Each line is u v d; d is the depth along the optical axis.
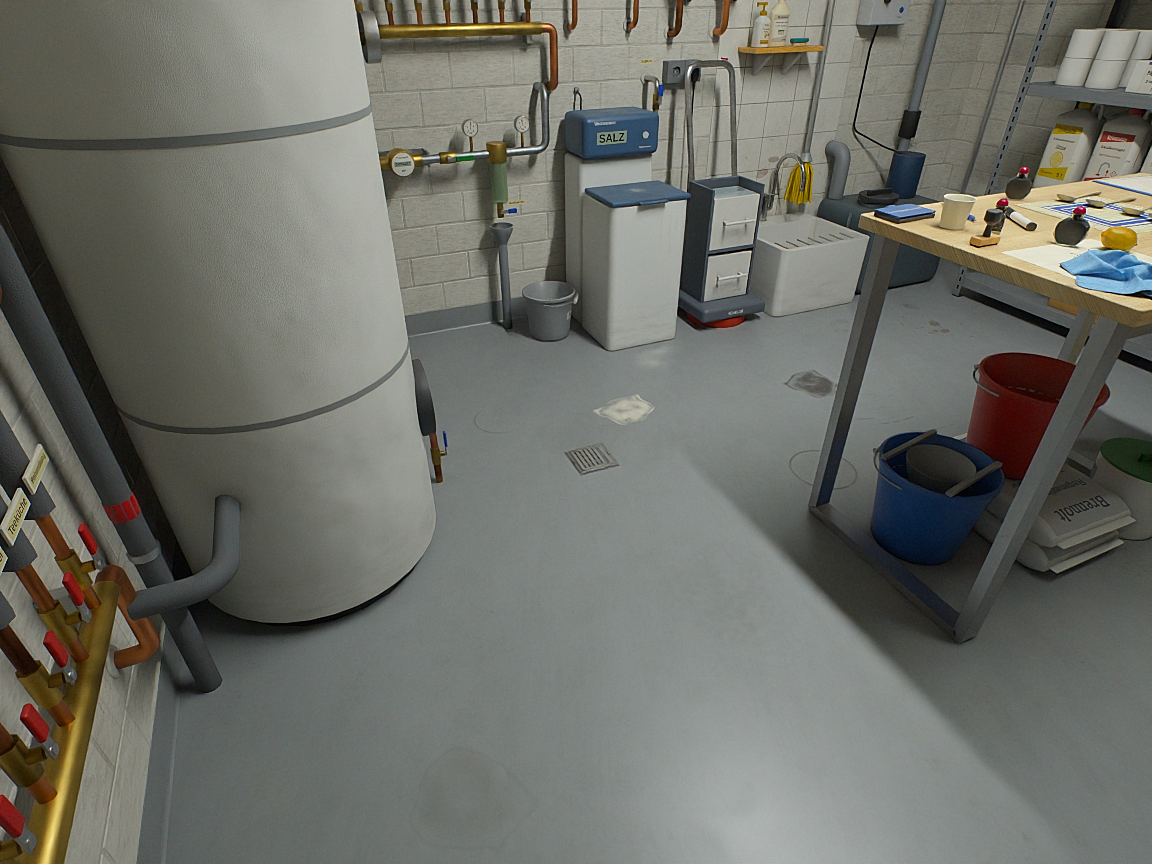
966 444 1.739
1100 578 1.682
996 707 1.380
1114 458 1.765
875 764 1.279
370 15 1.215
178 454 1.264
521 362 2.708
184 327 1.109
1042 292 1.140
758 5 2.709
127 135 0.945
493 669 1.468
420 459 1.624
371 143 1.242
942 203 1.515
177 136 0.961
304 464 1.313
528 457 2.149
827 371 2.623
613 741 1.323
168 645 1.435
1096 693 1.405
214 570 1.136
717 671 1.459
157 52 0.904
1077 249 1.253
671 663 1.478
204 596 1.121
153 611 1.091
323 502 1.377
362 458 1.397
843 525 1.815
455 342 2.869
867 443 2.199
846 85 3.150
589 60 2.626
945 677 1.441
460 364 2.697
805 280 3.012
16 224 1.170
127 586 1.064
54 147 0.956
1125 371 2.605
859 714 1.369
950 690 1.414
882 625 1.562
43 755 0.692
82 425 1.047
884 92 3.255
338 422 1.317
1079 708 1.376
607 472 2.078
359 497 1.430
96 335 1.164
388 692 1.420
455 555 1.771
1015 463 1.723
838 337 2.883
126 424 1.313
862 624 1.565
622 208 2.463
